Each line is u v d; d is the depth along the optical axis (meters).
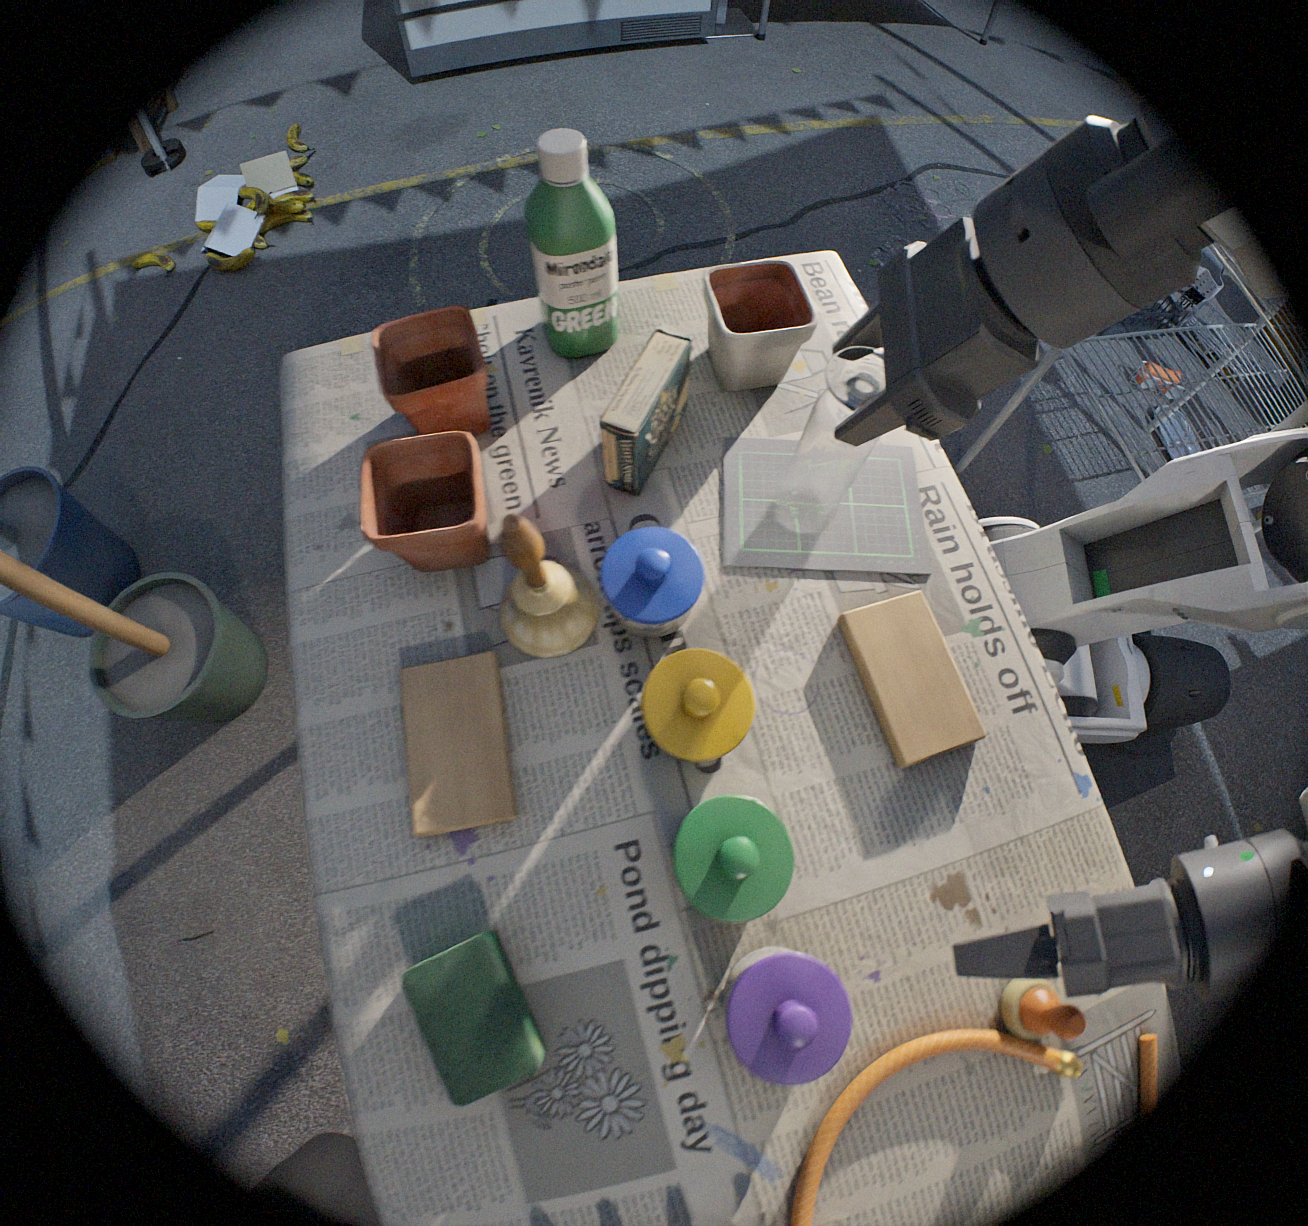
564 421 0.579
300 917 1.050
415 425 0.529
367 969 0.415
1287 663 1.252
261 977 1.010
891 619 0.498
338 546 0.530
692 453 0.569
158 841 1.084
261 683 1.184
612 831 0.453
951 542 0.542
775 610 0.516
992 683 0.497
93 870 1.056
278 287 1.583
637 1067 0.397
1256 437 0.483
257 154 1.816
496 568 0.525
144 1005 0.975
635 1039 0.404
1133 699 0.875
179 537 1.311
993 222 0.261
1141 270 0.227
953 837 0.454
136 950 1.010
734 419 0.584
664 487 0.556
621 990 0.415
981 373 0.310
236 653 1.077
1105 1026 0.403
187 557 1.294
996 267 0.265
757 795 0.464
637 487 0.536
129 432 1.413
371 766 0.465
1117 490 1.401
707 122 1.865
